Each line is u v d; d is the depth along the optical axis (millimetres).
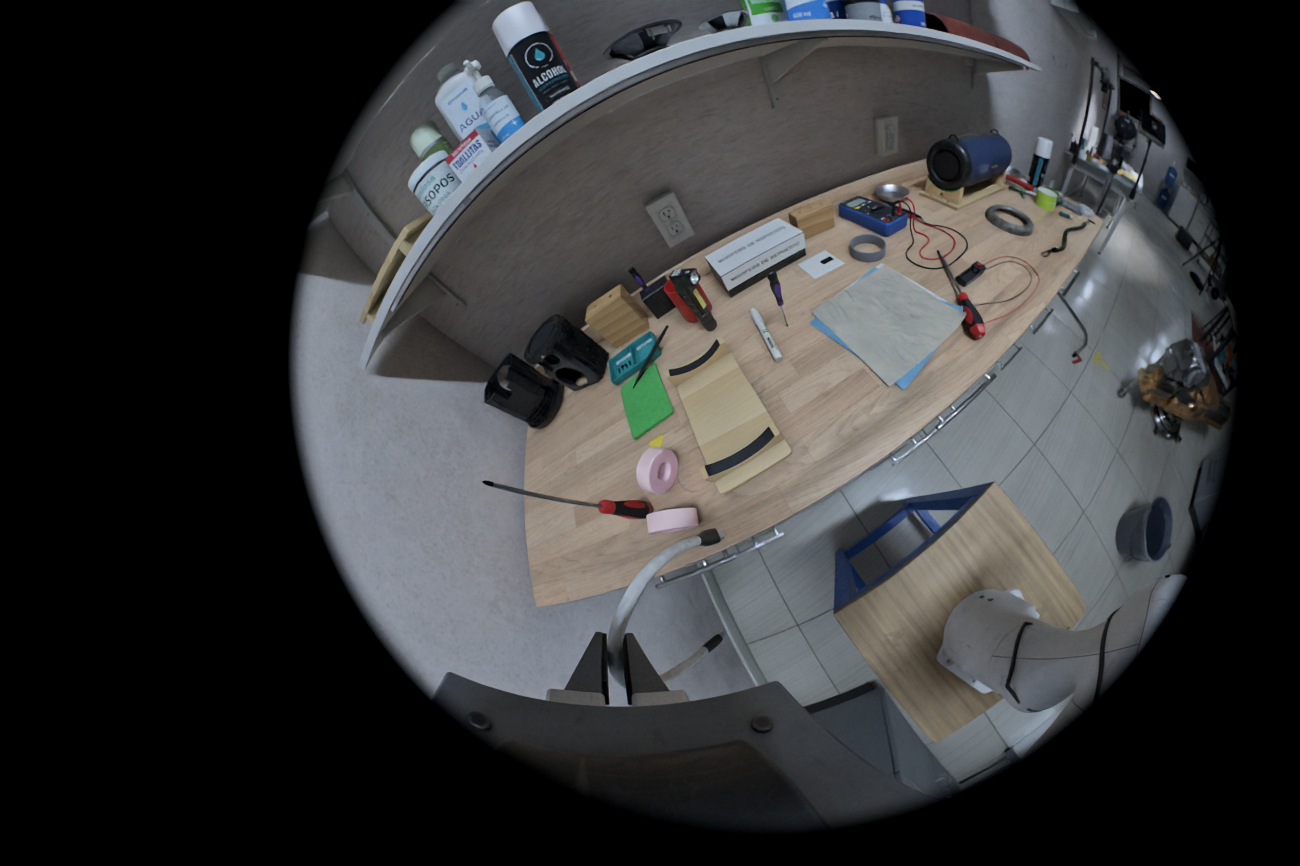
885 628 274
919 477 938
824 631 700
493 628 167
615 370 532
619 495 370
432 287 286
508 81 165
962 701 137
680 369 434
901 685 201
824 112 467
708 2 206
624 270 559
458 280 337
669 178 459
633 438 417
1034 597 202
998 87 477
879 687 494
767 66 340
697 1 199
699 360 443
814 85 407
